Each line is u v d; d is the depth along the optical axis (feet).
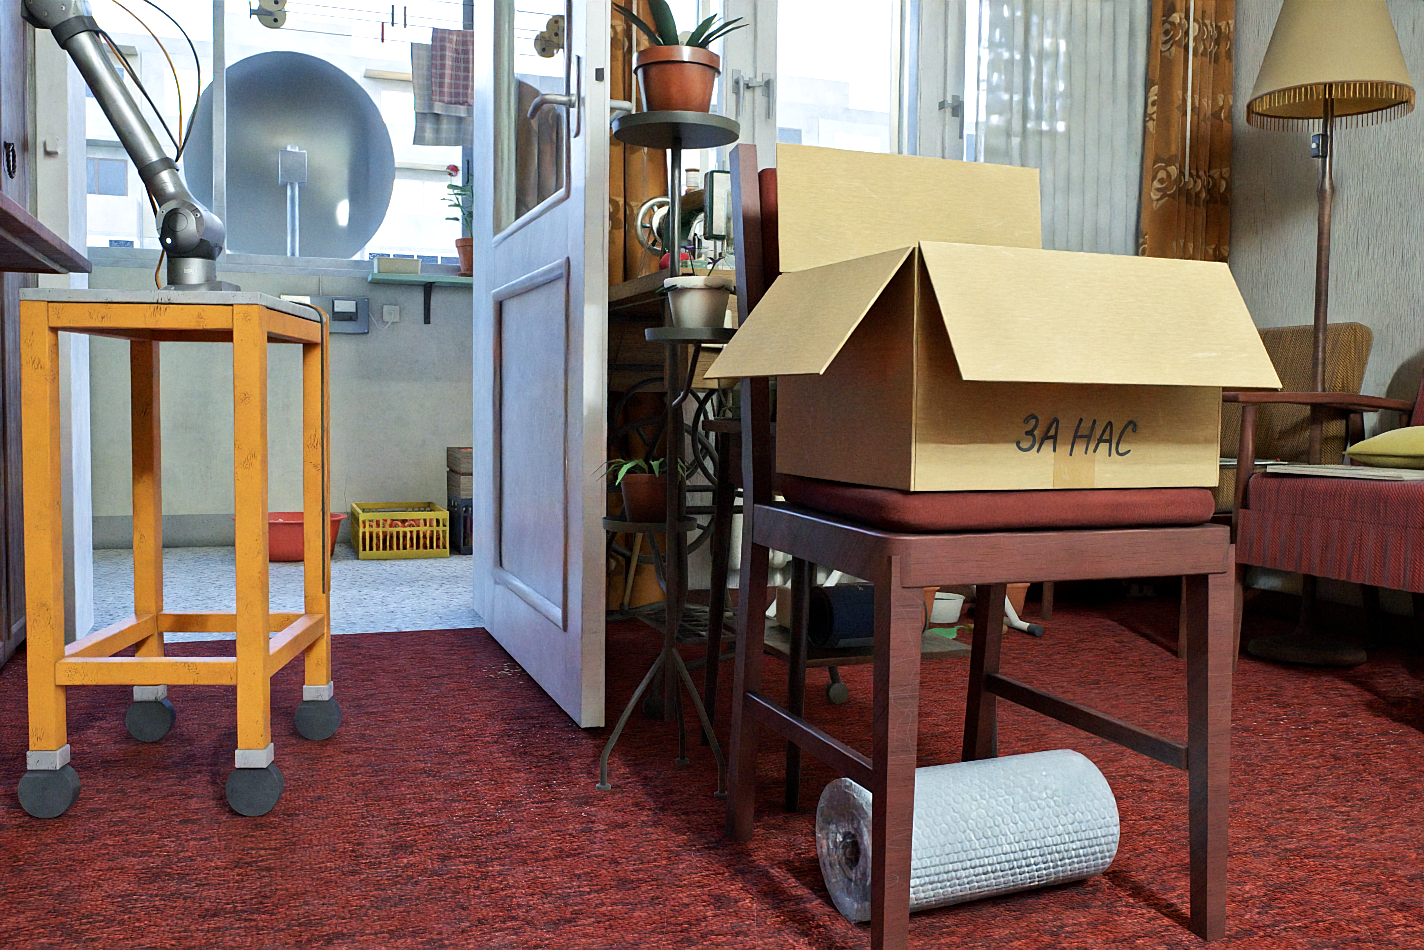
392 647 8.814
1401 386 9.379
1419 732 6.807
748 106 10.337
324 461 6.274
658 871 4.663
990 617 5.231
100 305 5.001
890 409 3.742
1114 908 4.362
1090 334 3.629
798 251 4.537
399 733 6.542
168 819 5.146
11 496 7.680
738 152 4.876
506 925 4.160
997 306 3.558
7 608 7.508
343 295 14.950
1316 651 8.615
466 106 13.677
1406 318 9.330
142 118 5.545
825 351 3.590
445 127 14.229
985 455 3.722
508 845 4.913
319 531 6.290
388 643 8.956
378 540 13.984
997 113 10.473
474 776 5.812
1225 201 10.988
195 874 4.556
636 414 9.119
